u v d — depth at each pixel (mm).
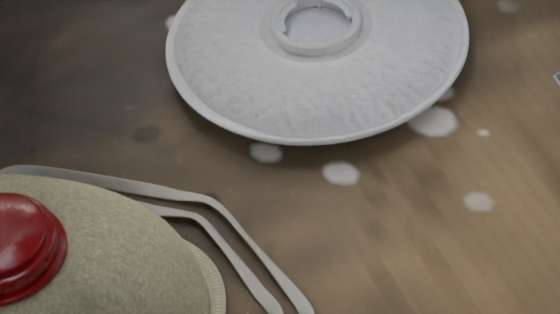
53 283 486
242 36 618
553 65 628
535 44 637
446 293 546
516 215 571
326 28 628
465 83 622
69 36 649
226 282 552
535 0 657
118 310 491
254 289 547
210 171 591
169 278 512
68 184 524
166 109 616
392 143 599
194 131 607
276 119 590
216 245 564
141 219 518
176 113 614
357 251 561
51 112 616
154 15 656
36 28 653
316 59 611
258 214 575
